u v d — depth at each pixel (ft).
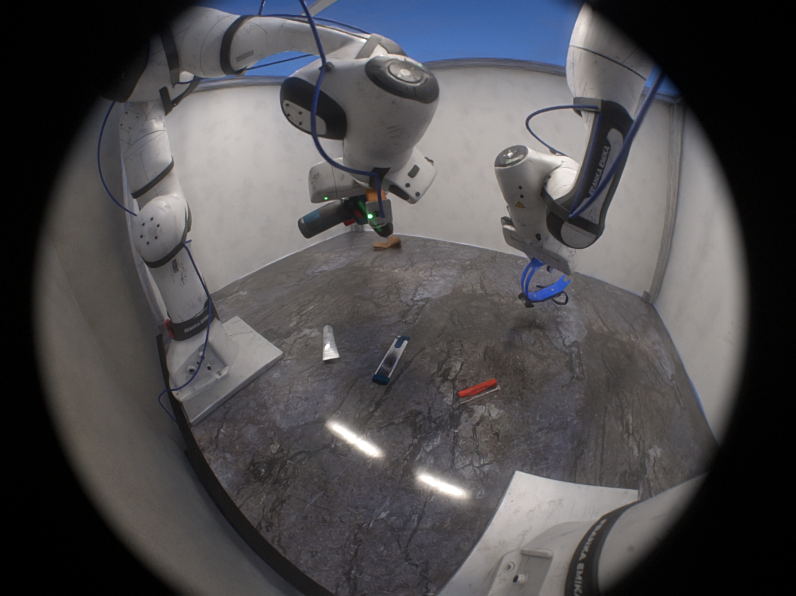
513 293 2.214
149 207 0.612
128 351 1.705
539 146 2.179
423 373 1.442
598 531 0.180
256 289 2.598
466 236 3.510
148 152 0.527
